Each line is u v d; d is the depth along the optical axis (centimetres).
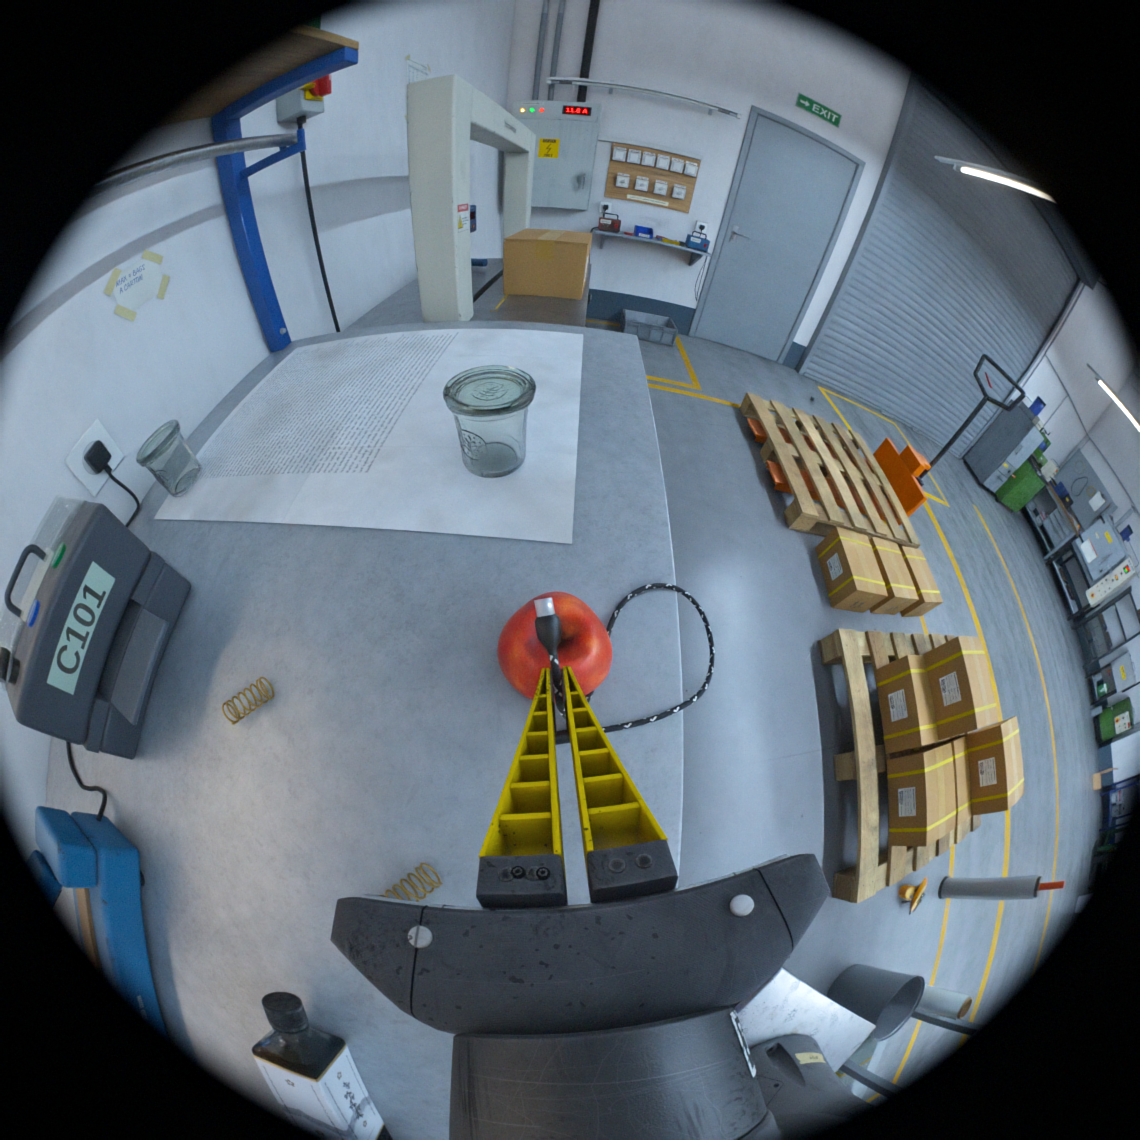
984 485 253.1
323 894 14.4
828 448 176.5
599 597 28.4
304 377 44.0
